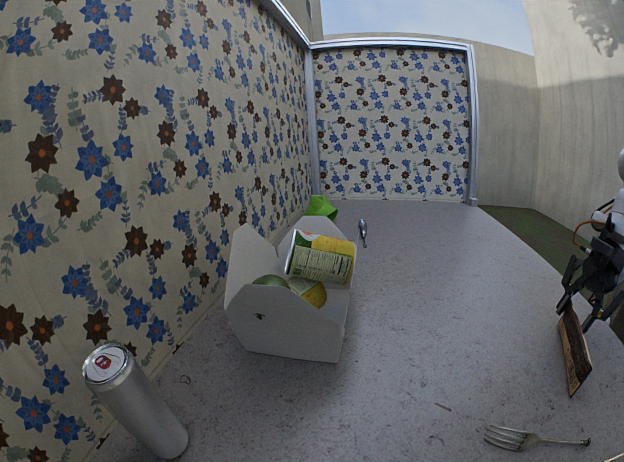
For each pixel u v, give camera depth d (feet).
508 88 9.670
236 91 1.661
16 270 0.391
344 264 1.273
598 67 3.787
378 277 1.818
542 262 1.740
